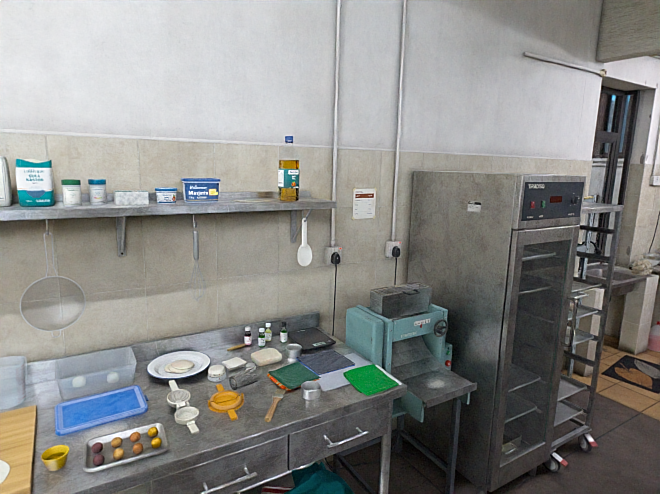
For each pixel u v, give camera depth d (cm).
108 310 170.9
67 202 142.8
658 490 229.5
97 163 160.5
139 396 149.7
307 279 217.1
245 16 180.3
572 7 292.6
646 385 341.3
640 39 290.8
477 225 203.3
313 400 152.4
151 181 171.3
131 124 164.8
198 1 169.9
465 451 219.9
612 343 423.9
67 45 150.3
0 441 121.9
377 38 215.8
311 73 200.3
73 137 155.2
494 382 201.3
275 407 146.1
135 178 168.1
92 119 157.8
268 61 188.7
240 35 180.6
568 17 292.2
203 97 176.9
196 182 165.0
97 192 150.0
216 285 192.6
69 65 151.5
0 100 143.3
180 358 180.7
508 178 187.2
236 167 188.4
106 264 167.7
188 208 156.1
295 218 207.2
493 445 205.0
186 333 189.0
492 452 205.8
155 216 174.2
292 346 191.5
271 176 197.7
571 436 249.8
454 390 184.1
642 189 411.5
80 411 140.3
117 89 160.4
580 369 356.0
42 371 159.4
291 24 191.3
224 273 193.6
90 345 169.5
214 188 168.7
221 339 194.5
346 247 226.4
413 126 237.3
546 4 278.2
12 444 120.8
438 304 229.0
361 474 235.6
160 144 170.8
